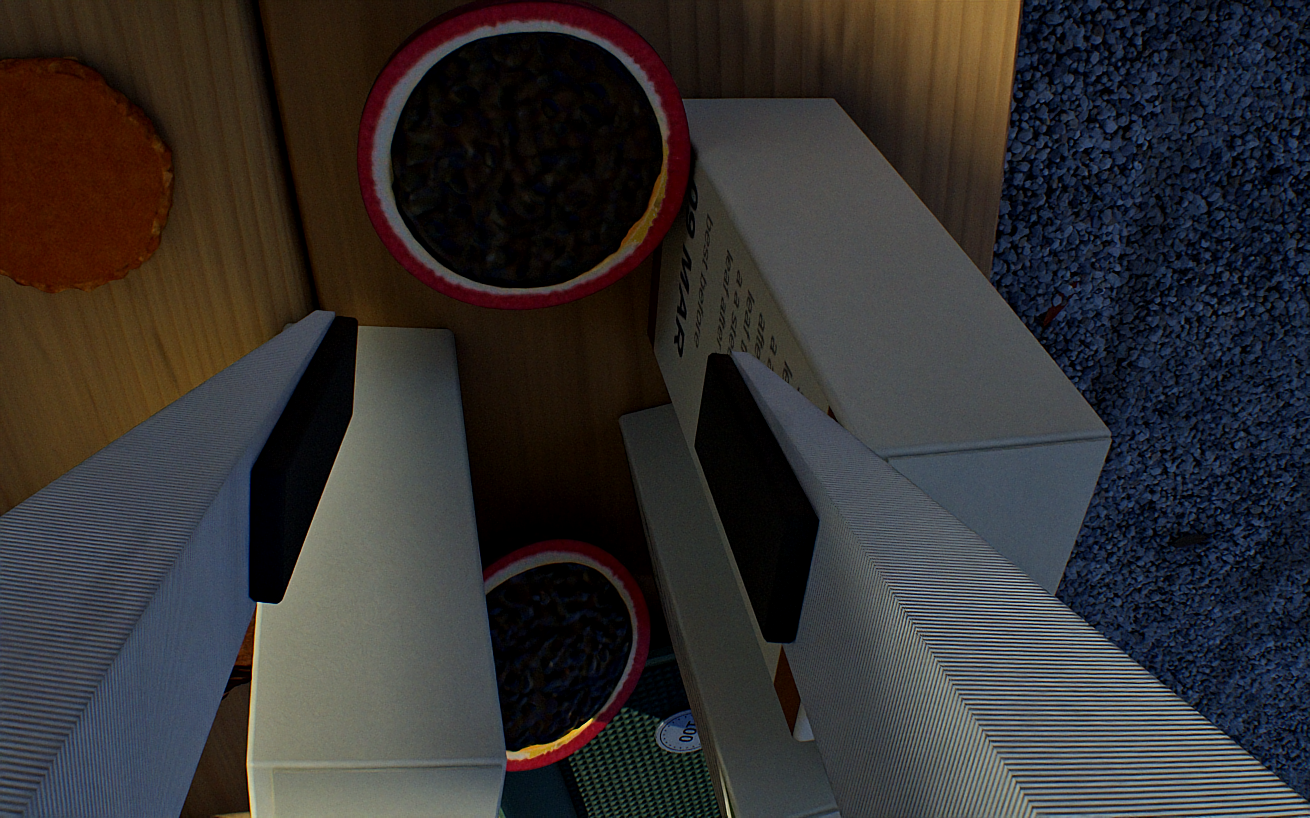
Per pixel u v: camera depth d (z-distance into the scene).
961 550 0.062
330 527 0.215
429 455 0.238
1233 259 1.450
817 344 0.177
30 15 0.220
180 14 0.227
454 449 0.241
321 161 0.251
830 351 0.176
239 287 0.263
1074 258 1.407
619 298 0.284
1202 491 1.693
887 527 0.064
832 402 0.166
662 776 0.385
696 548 0.260
